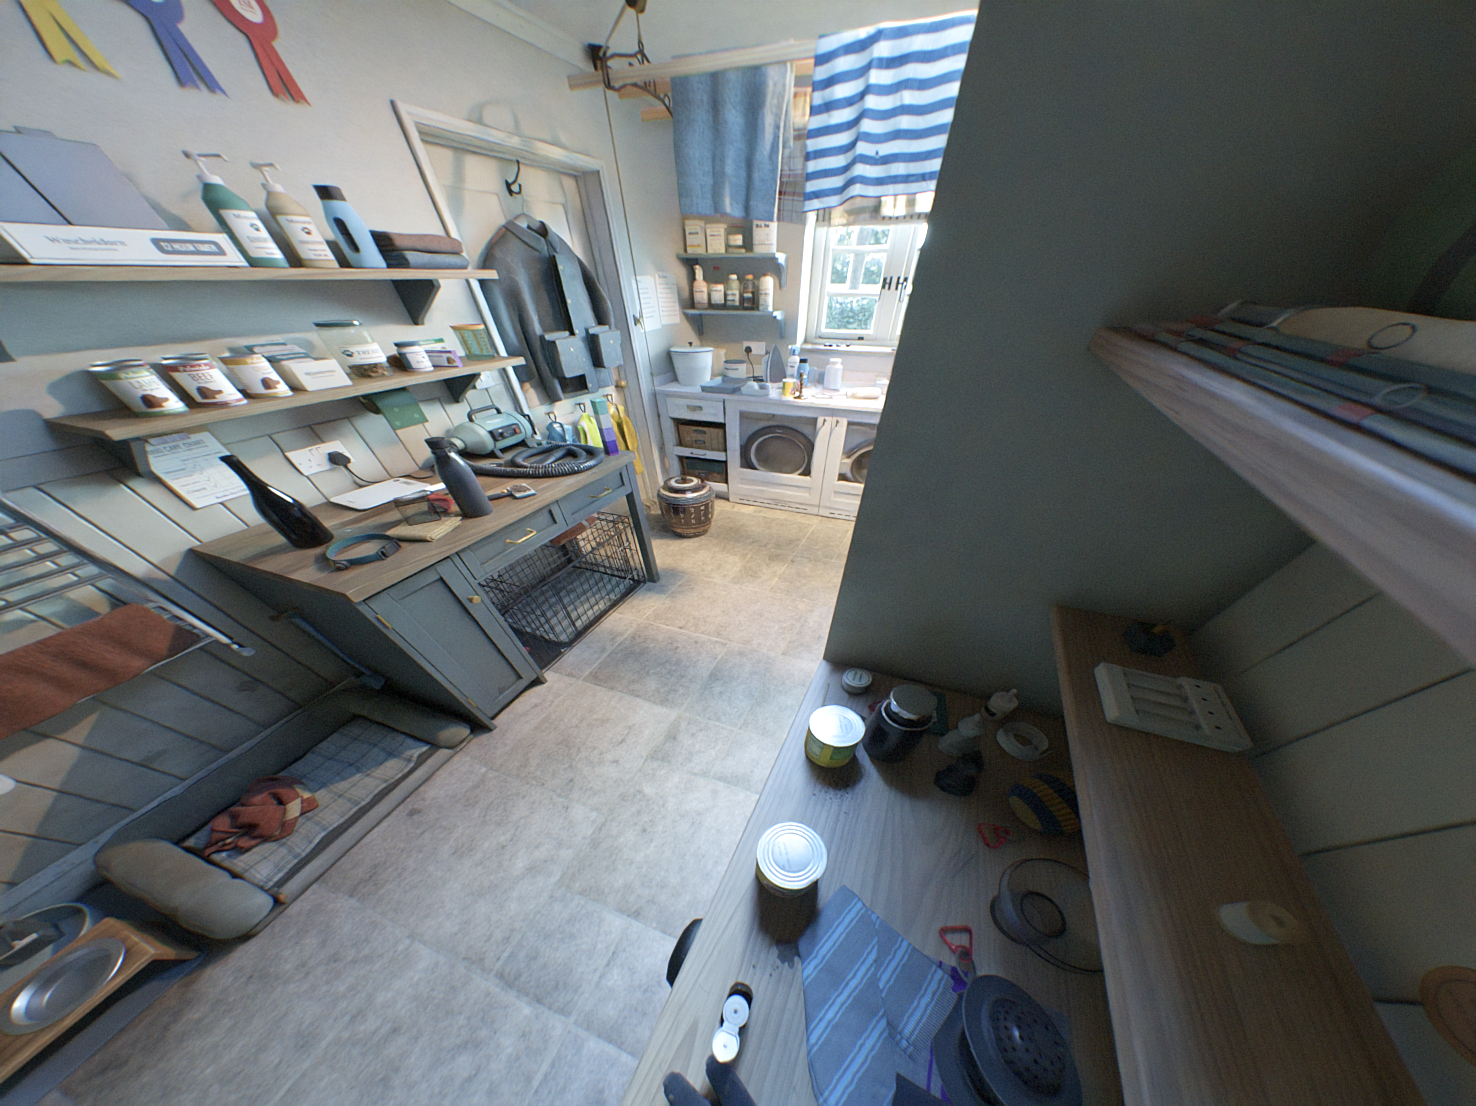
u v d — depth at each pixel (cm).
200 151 96.1
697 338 292.9
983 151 32.4
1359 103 26.1
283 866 114.5
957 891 53.6
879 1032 43.2
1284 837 33.9
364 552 111.7
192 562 115.2
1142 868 32.1
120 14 83.3
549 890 116.7
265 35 98.1
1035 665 69.6
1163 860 32.5
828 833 59.1
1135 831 34.2
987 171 33.0
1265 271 32.0
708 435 282.3
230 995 99.5
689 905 113.9
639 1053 92.3
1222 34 25.9
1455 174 22.4
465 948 106.6
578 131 172.1
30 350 86.0
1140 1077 23.8
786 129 130.9
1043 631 64.0
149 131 89.8
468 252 160.3
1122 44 27.3
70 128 82.5
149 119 89.4
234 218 94.2
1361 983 26.9
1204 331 23.0
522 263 171.0
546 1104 86.6
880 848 57.6
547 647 191.0
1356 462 10.3
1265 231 30.7
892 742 62.0
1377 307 25.8
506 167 162.2
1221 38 26.0
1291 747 37.9
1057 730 72.6
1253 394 15.6
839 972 46.8
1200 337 24.8
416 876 119.3
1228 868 32.1
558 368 194.5
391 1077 89.5
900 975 46.8
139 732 116.5
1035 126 30.7
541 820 131.5
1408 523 8.7
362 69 114.1
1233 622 48.6
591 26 148.3
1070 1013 44.8
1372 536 9.3
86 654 96.8
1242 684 44.7
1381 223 28.9
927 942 49.5
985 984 45.0
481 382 168.6
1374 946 28.4
